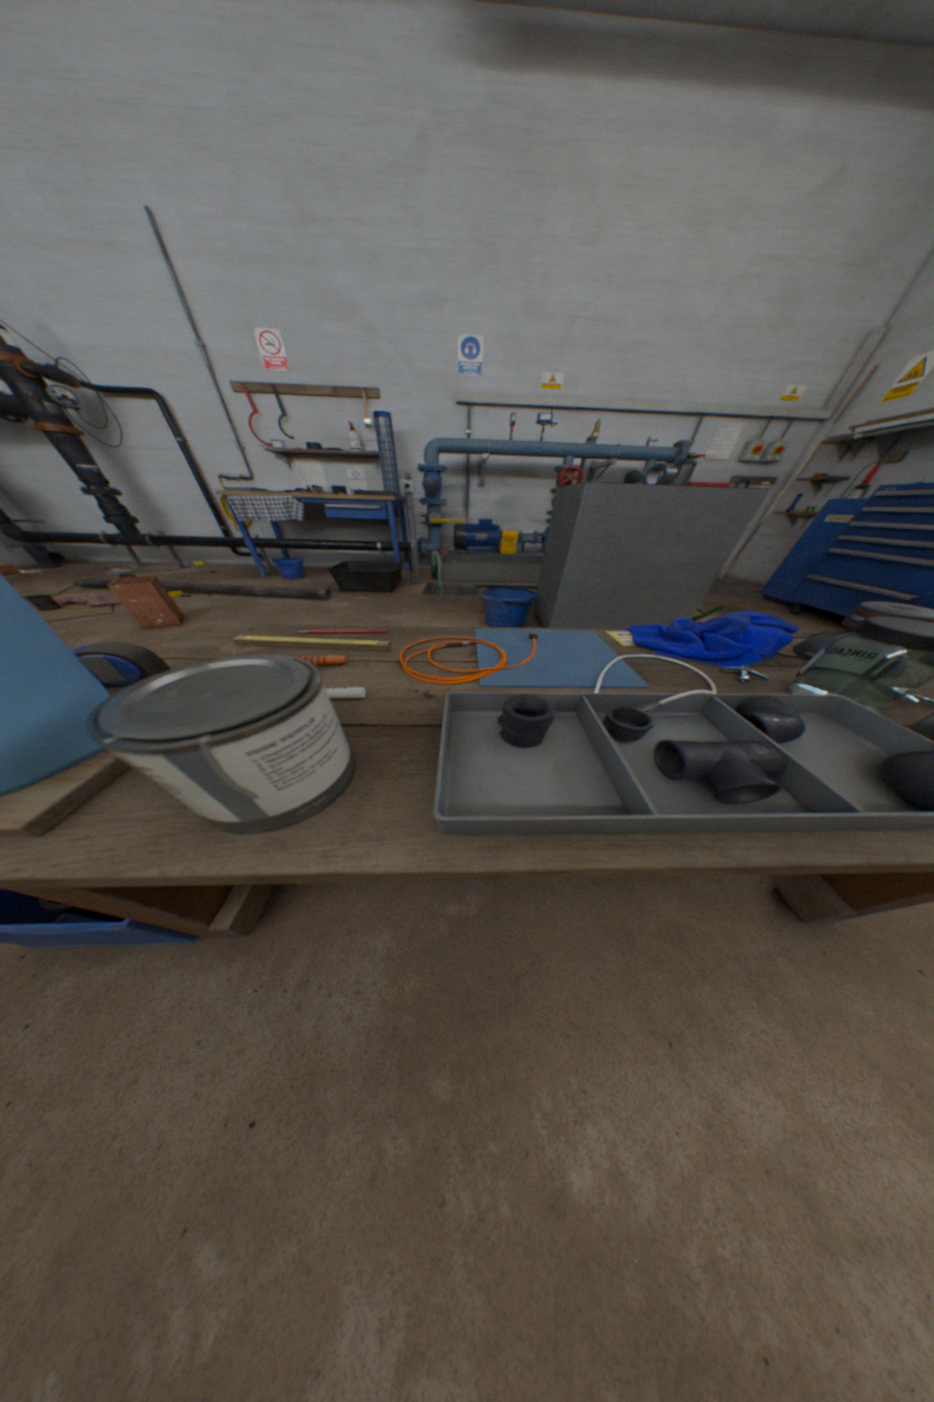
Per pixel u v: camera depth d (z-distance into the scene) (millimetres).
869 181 1771
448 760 275
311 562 3225
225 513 2813
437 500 2461
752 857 209
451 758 278
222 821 200
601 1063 395
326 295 2010
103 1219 302
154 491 2748
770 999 452
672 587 1461
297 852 203
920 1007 449
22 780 221
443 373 2273
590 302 2056
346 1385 248
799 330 2167
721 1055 404
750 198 1800
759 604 2418
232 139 1640
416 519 2960
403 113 1603
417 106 1592
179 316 2056
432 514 2492
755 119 1637
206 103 1573
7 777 214
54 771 233
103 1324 264
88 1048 394
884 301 2084
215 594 2225
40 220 1795
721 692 399
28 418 2191
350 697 354
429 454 2286
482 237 1871
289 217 1807
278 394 2330
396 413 2422
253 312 2052
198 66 1511
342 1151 337
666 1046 410
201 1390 245
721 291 2037
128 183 1721
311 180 1728
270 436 2502
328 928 512
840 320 2139
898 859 210
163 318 2060
